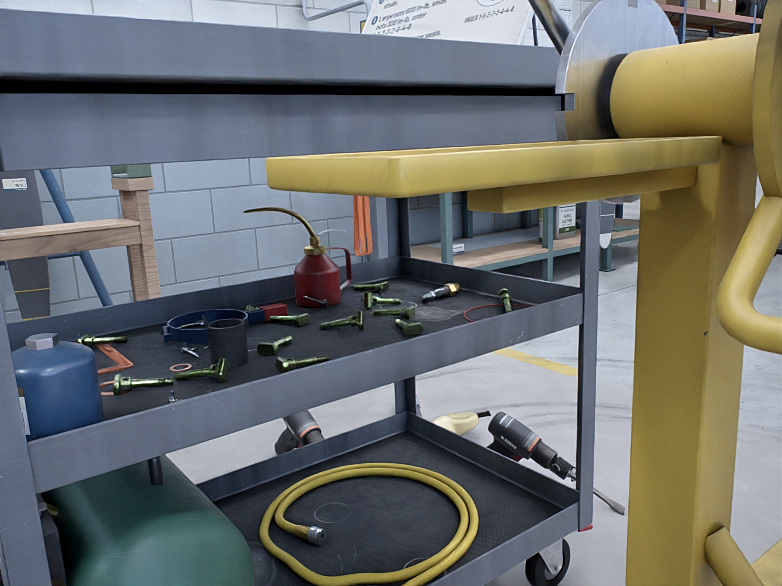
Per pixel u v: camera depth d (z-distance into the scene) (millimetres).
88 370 662
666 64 629
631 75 654
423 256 3412
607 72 679
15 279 2275
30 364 630
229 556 788
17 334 1009
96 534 759
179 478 893
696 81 600
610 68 681
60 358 643
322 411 2005
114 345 1020
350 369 781
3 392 560
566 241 3683
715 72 588
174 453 1771
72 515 815
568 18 4277
